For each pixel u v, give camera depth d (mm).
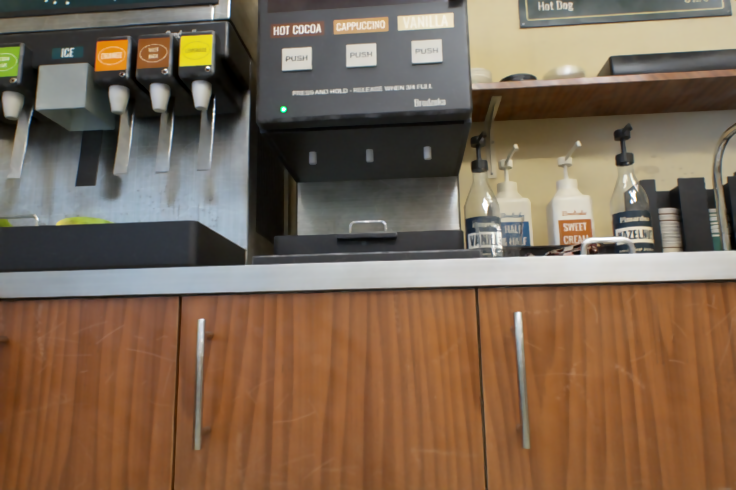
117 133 1169
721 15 1554
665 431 743
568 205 1320
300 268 811
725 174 1481
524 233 1319
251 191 1145
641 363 760
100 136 1122
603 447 745
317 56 966
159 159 1029
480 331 785
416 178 1264
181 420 797
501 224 1326
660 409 748
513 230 1322
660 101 1449
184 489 780
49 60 1053
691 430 740
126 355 820
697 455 734
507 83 1364
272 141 1034
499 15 1612
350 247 959
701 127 1508
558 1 1599
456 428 765
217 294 845
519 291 790
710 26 1555
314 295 813
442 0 965
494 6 1618
